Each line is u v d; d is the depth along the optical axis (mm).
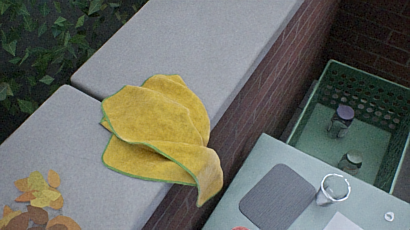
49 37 884
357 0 1558
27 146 646
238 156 1177
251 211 1020
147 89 681
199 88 710
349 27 1670
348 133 1828
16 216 577
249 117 1069
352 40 1711
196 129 640
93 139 653
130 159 629
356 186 1061
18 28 705
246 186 1063
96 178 614
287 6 829
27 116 934
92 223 575
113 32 1082
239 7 826
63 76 909
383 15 1547
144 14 816
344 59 1812
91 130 662
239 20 805
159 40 775
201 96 700
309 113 1808
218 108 694
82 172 620
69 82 930
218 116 712
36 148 644
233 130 973
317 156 1764
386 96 1677
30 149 643
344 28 1687
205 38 778
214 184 732
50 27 873
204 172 656
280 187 1056
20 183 606
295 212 1018
